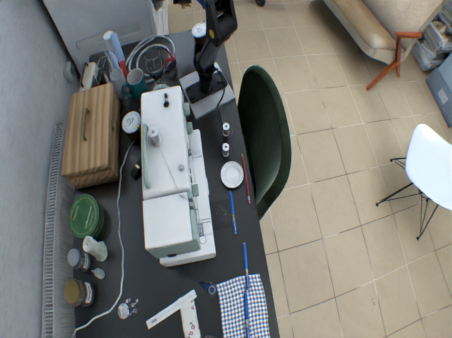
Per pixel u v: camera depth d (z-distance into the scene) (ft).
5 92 2.585
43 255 3.060
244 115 4.031
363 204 5.639
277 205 5.589
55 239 3.053
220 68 3.829
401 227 5.446
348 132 6.321
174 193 2.139
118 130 3.329
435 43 6.617
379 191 5.766
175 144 2.270
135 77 3.519
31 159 3.049
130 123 3.203
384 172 5.953
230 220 3.023
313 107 6.544
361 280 5.024
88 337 2.464
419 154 4.531
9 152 2.589
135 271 2.772
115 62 3.357
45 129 3.491
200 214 2.745
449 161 4.521
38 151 3.248
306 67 7.040
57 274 2.950
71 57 4.558
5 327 2.216
